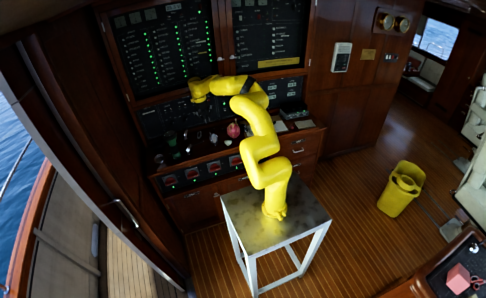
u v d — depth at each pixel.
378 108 2.326
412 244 1.877
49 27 0.396
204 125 1.531
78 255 1.490
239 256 1.691
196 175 1.442
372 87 2.032
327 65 1.668
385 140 2.946
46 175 1.314
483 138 1.239
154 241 1.181
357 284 1.669
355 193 2.302
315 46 1.499
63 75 0.493
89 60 0.711
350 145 2.650
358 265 1.778
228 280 1.721
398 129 3.159
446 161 2.685
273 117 1.630
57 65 0.458
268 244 0.947
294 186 1.161
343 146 2.607
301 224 1.011
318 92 1.848
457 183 2.399
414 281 0.822
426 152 2.801
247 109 0.774
